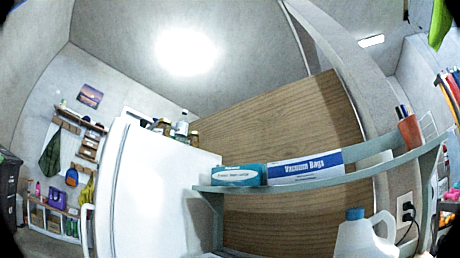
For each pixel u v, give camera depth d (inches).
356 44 16.18
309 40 54.09
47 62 29.42
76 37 44.81
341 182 7.58
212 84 102.61
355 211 6.23
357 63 15.56
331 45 19.84
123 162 12.82
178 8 50.22
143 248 10.04
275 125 26.53
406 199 4.98
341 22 46.86
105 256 5.83
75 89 52.27
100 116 66.94
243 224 21.63
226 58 80.69
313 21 24.61
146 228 11.79
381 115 11.33
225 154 31.44
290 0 34.06
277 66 84.15
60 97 42.15
